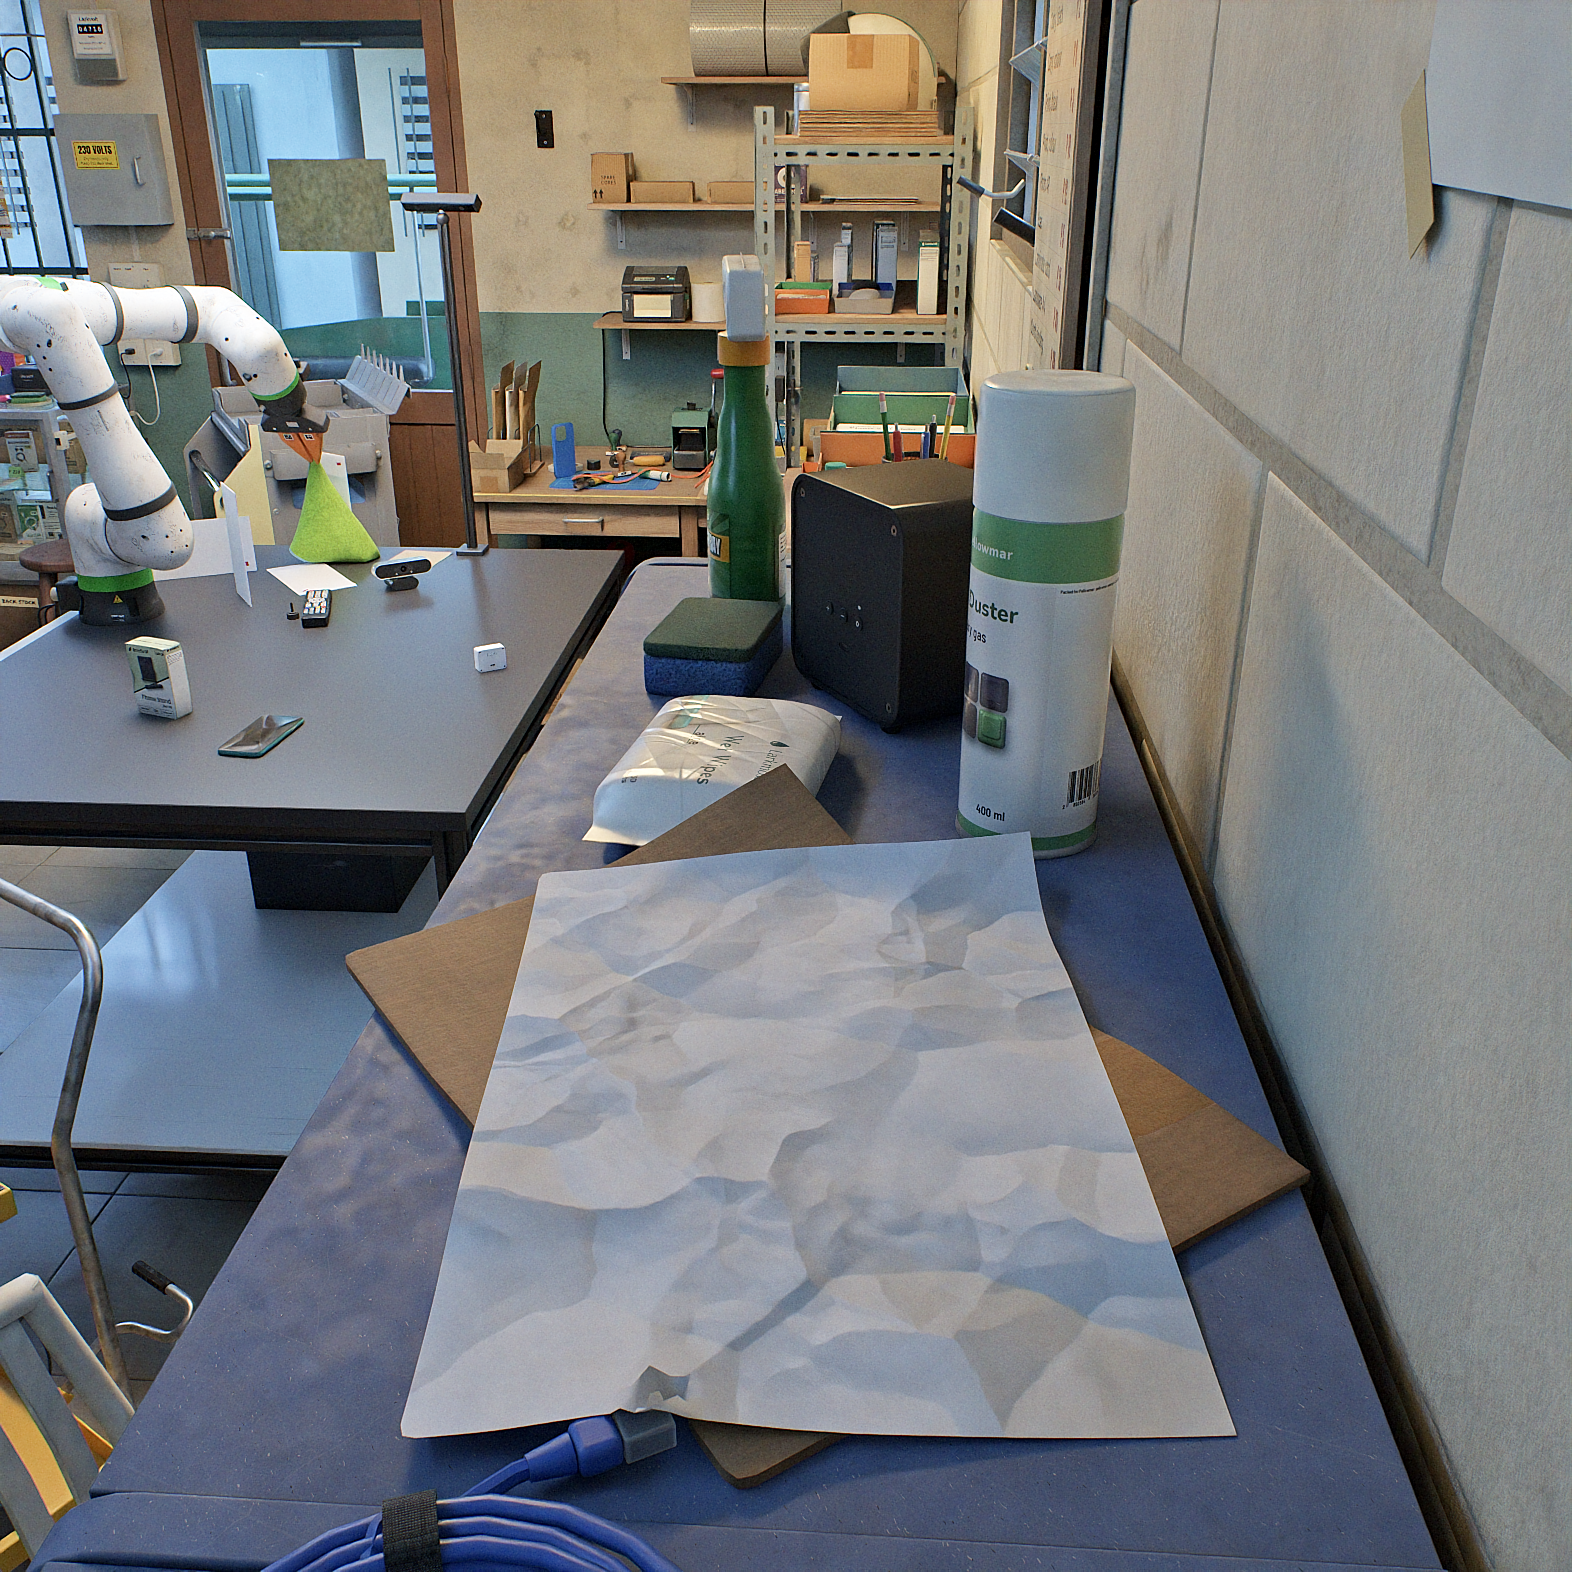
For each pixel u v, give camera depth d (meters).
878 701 0.789
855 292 2.928
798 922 0.592
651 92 4.196
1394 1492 0.355
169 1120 2.398
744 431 0.937
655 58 4.159
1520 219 0.351
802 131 2.741
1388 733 0.435
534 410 4.259
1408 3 0.434
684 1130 0.470
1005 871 0.616
